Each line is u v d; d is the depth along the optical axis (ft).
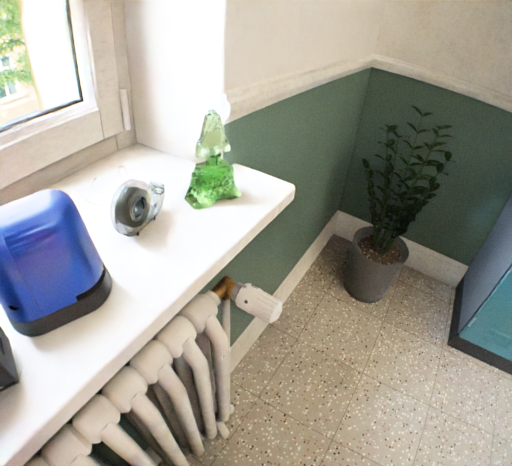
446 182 4.349
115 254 1.324
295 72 2.224
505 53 3.033
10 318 0.915
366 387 3.677
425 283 5.135
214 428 2.405
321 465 2.944
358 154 4.924
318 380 3.734
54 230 0.869
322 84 2.795
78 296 1.037
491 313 3.425
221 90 1.627
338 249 5.645
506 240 3.468
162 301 1.161
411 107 4.082
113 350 0.981
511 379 3.715
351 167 5.113
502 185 3.876
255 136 2.137
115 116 1.876
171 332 1.584
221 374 2.034
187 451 2.513
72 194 1.649
